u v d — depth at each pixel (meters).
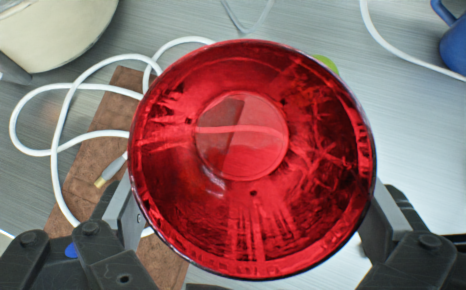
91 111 0.541
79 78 0.548
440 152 0.438
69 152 0.526
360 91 0.480
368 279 0.091
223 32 0.545
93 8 0.492
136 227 0.151
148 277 0.098
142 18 0.580
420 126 0.452
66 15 0.460
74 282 0.124
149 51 0.558
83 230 0.124
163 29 0.566
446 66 0.470
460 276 0.102
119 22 0.586
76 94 0.555
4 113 0.567
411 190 0.430
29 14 0.425
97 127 0.526
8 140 0.550
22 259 0.117
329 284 0.413
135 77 0.542
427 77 0.470
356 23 0.512
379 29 0.503
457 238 0.388
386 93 0.473
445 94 0.459
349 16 0.518
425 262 0.101
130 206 0.144
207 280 0.437
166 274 0.444
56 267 0.122
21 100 0.562
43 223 0.497
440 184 0.427
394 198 0.135
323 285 0.414
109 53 0.569
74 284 0.124
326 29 0.517
